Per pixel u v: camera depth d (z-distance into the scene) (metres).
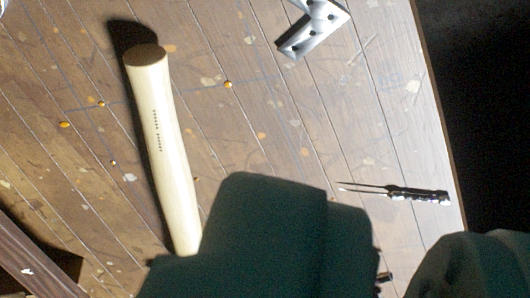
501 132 1.847
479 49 1.647
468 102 1.776
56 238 0.767
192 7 0.529
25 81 0.594
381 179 0.661
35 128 0.637
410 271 0.773
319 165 0.652
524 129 1.833
